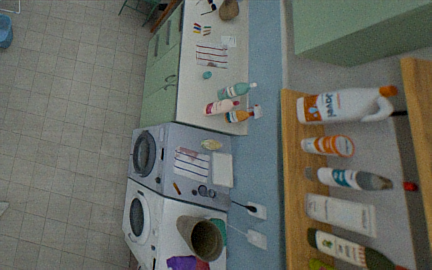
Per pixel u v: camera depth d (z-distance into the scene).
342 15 0.757
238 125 1.402
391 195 0.718
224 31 1.552
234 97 1.444
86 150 2.239
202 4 1.600
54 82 2.397
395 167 0.721
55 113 2.320
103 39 2.520
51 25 2.553
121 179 2.179
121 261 2.018
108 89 2.386
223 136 1.436
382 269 0.643
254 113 1.198
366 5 0.696
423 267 0.632
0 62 2.443
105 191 2.152
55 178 2.174
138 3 2.393
